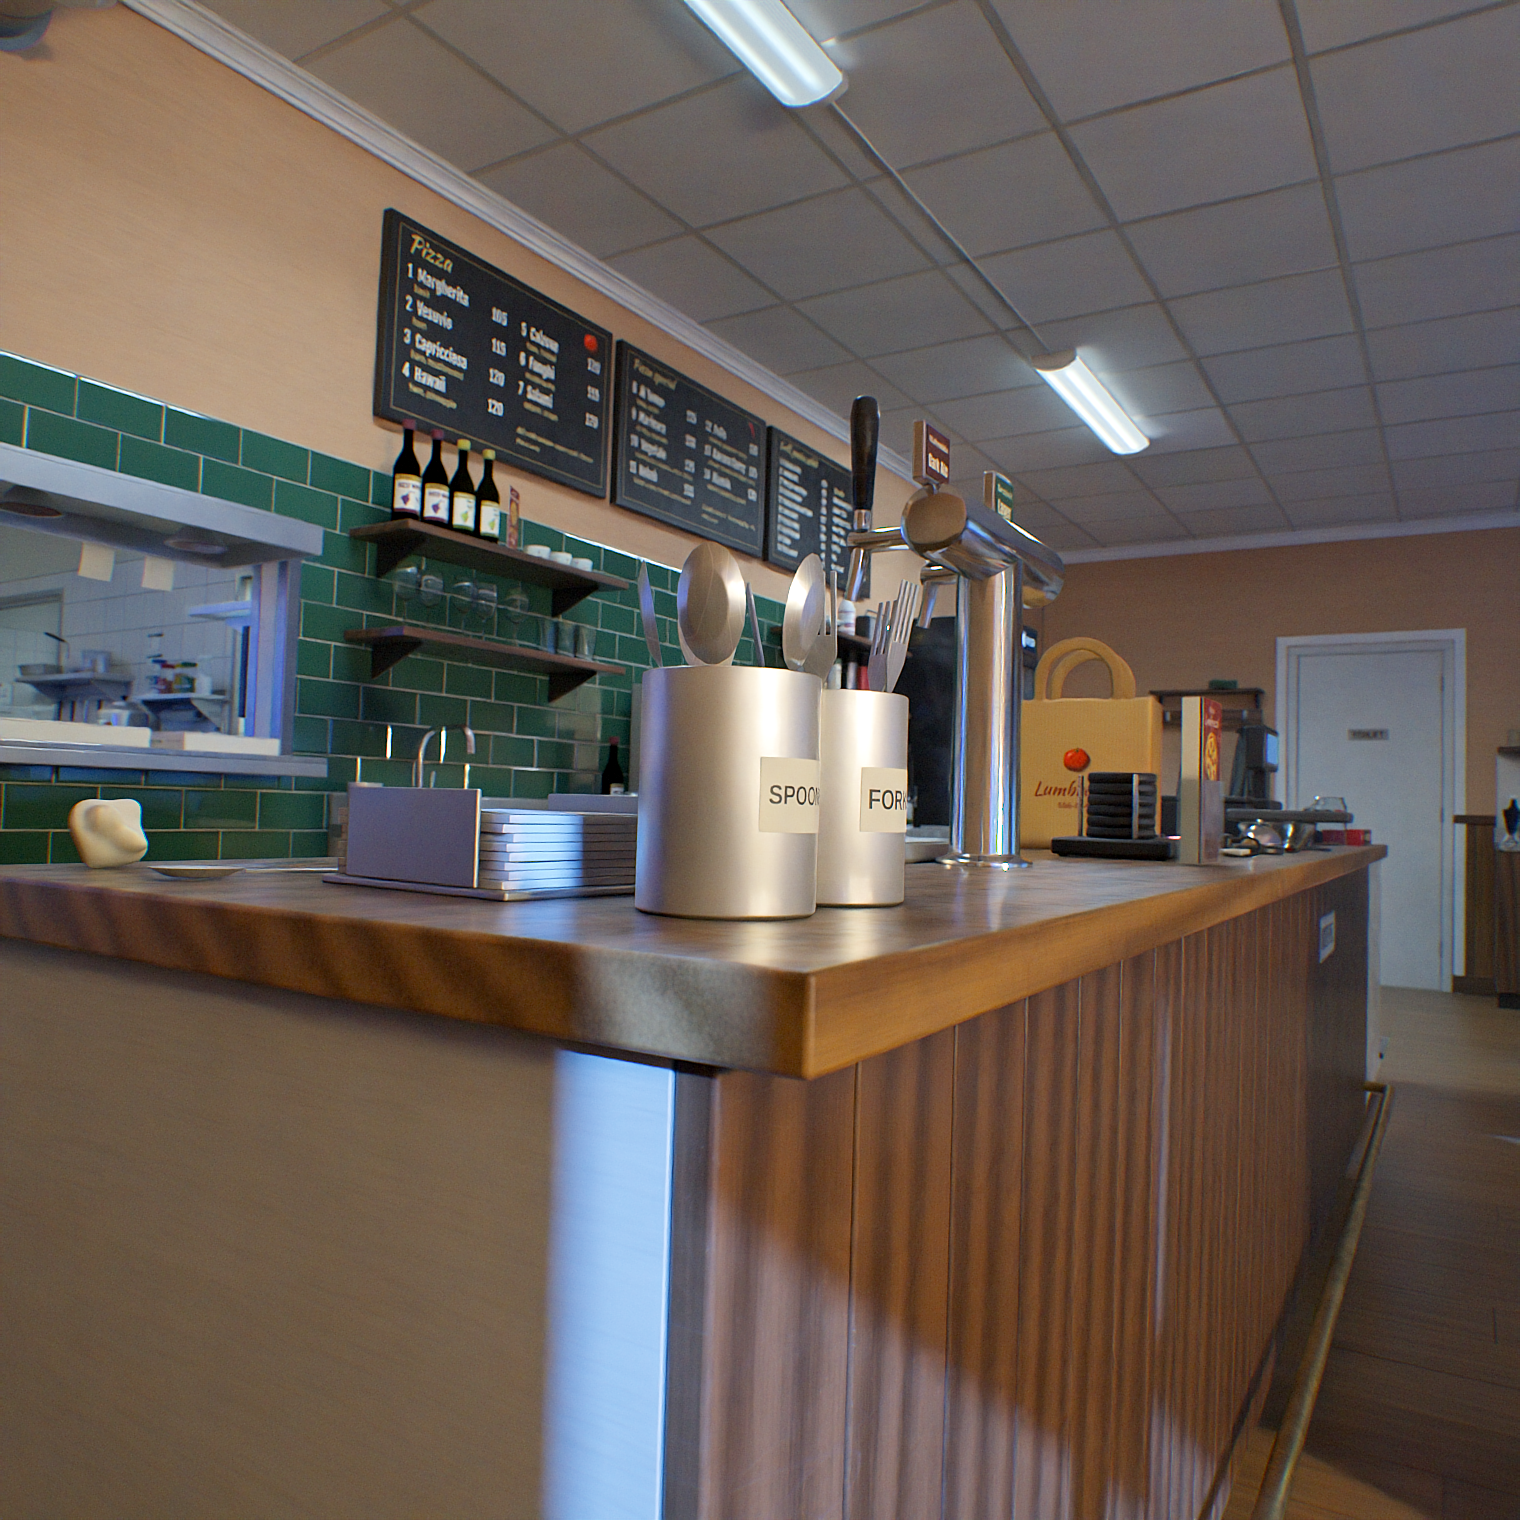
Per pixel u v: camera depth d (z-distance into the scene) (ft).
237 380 9.238
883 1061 1.886
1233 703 24.420
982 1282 2.278
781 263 12.757
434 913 1.888
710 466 14.804
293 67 9.443
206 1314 2.006
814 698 2.025
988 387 16.303
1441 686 22.391
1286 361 14.995
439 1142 1.722
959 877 3.410
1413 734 22.628
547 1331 1.592
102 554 9.241
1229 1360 4.732
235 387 9.224
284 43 9.172
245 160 9.277
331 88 9.746
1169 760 25.060
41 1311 2.298
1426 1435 5.926
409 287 10.579
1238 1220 4.882
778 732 1.952
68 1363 2.236
